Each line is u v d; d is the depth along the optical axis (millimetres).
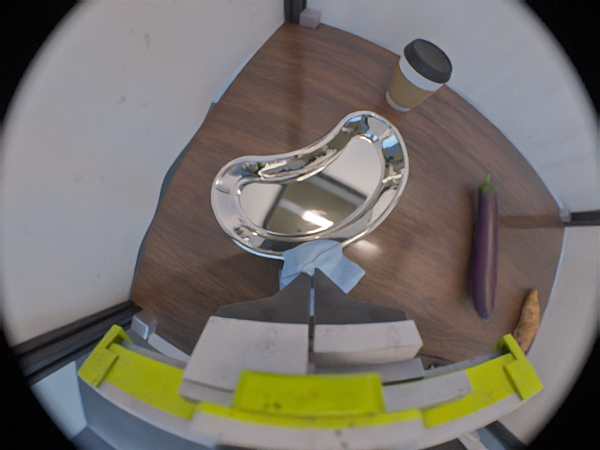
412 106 240
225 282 254
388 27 232
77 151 107
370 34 258
